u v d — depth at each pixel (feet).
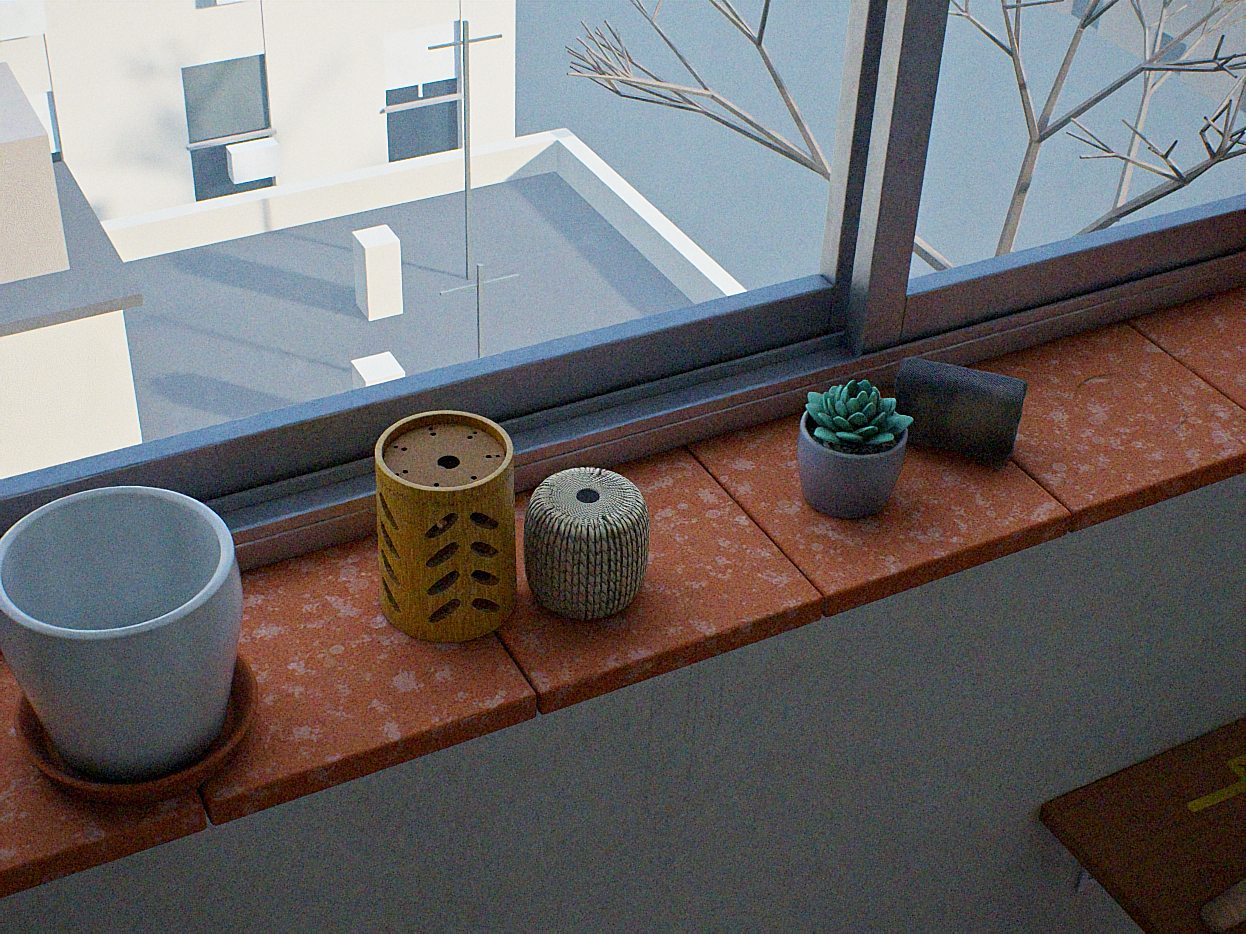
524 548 3.500
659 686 4.051
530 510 3.448
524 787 4.019
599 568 3.406
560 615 3.520
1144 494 3.947
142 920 3.665
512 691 3.341
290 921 3.889
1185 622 5.033
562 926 4.389
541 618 3.511
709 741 4.257
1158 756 5.369
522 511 3.786
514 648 3.439
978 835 5.132
